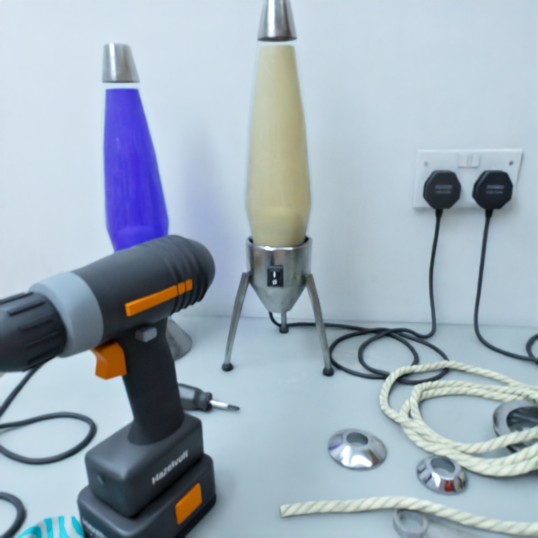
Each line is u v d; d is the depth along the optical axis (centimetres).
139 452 35.4
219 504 42.0
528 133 65.5
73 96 71.6
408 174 69.5
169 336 67.2
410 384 59.4
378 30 63.4
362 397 57.4
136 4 66.0
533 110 64.5
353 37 64.0
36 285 28.0
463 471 44.1
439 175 66.0
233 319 61.8
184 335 70.3
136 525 34.1
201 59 67.4
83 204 77.7
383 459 46.5
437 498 42.2
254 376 62.4
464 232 71.5
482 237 71.4
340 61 65.3
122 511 34.2
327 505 40.6
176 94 69.6
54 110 72.7
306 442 49.7
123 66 55.2
